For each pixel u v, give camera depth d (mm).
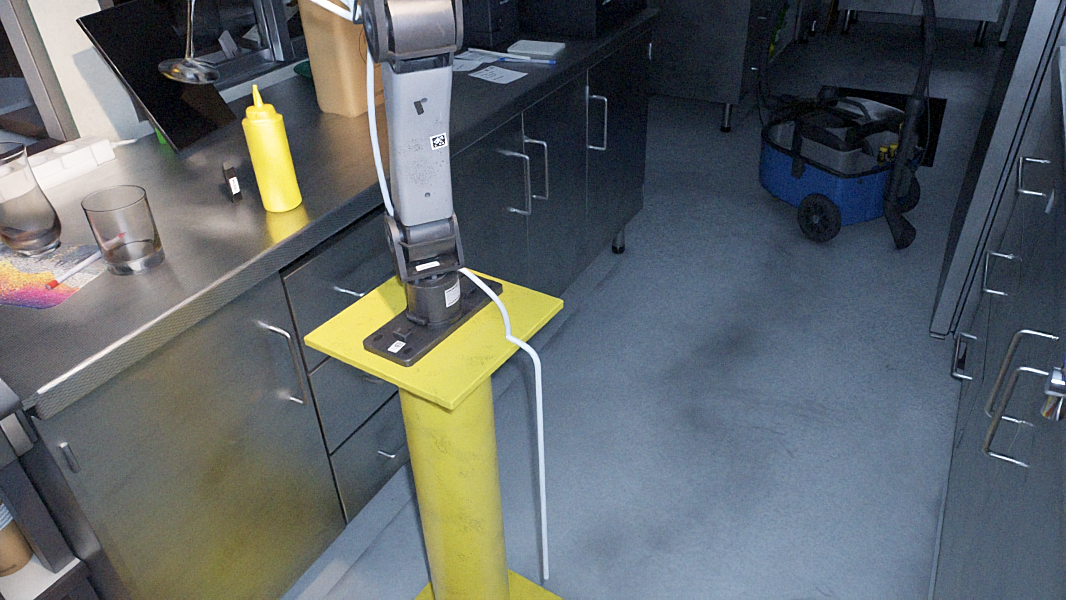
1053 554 675
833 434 1814
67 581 1019
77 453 901
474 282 979
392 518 1652
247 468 1163
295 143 1388
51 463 888
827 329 2164
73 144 1311
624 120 2173
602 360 2085
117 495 966
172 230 1117
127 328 908
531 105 1619
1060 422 777
